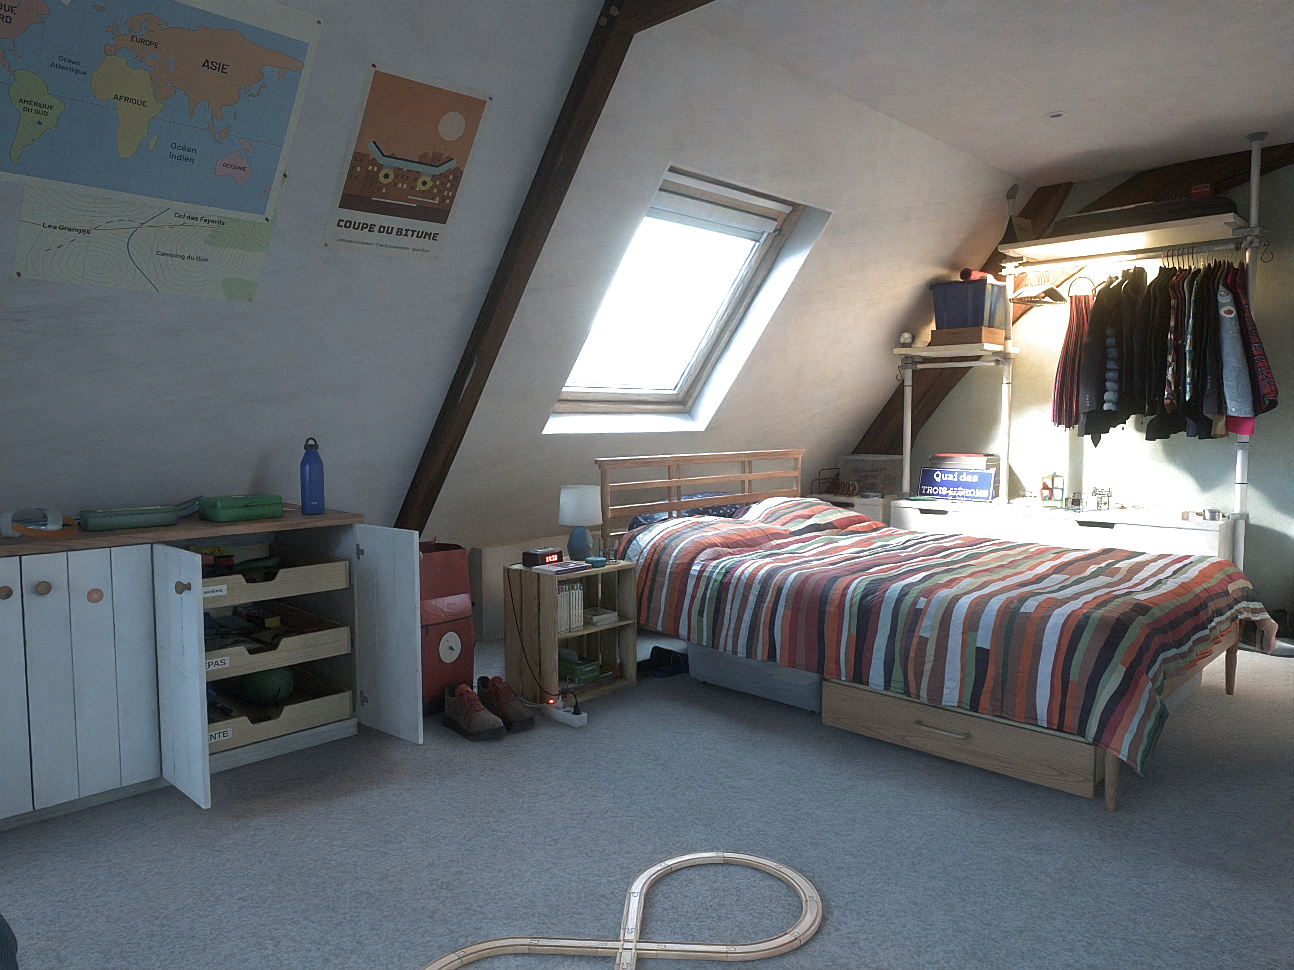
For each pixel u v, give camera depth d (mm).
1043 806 2457
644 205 3451
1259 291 4504
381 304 3040
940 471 5515
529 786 2599
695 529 3721
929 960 1763
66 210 2276
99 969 1741
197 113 2298
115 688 2452
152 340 2645
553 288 3463
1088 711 2382
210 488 3136
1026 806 2457
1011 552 3634
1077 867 2124
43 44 2017
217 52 2233
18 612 2284
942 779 2641
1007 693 2544
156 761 2537
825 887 2037
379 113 2584
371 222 2804
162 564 2453
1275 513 4506
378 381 3259
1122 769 2712
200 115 2305
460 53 2611
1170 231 4372
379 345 3152
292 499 3399
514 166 2983
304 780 2646
